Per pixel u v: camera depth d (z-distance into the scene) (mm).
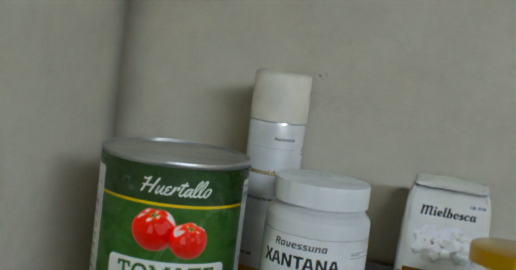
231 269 848
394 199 983
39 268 965
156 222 795
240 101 1034
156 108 1070
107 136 1073
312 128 1008
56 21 919
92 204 1063
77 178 1016
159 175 790
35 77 898
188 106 1056
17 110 875
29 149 908
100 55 1023
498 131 941
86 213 1051
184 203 795
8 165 875
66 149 981
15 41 853
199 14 1042
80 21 967
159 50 1062
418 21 959
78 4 957
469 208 853
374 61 978
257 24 1020
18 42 859
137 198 797
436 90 959
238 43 1029
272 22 1014
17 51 859
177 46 1054
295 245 781
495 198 947
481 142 947
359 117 989
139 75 1074
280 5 1009
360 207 793
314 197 777
